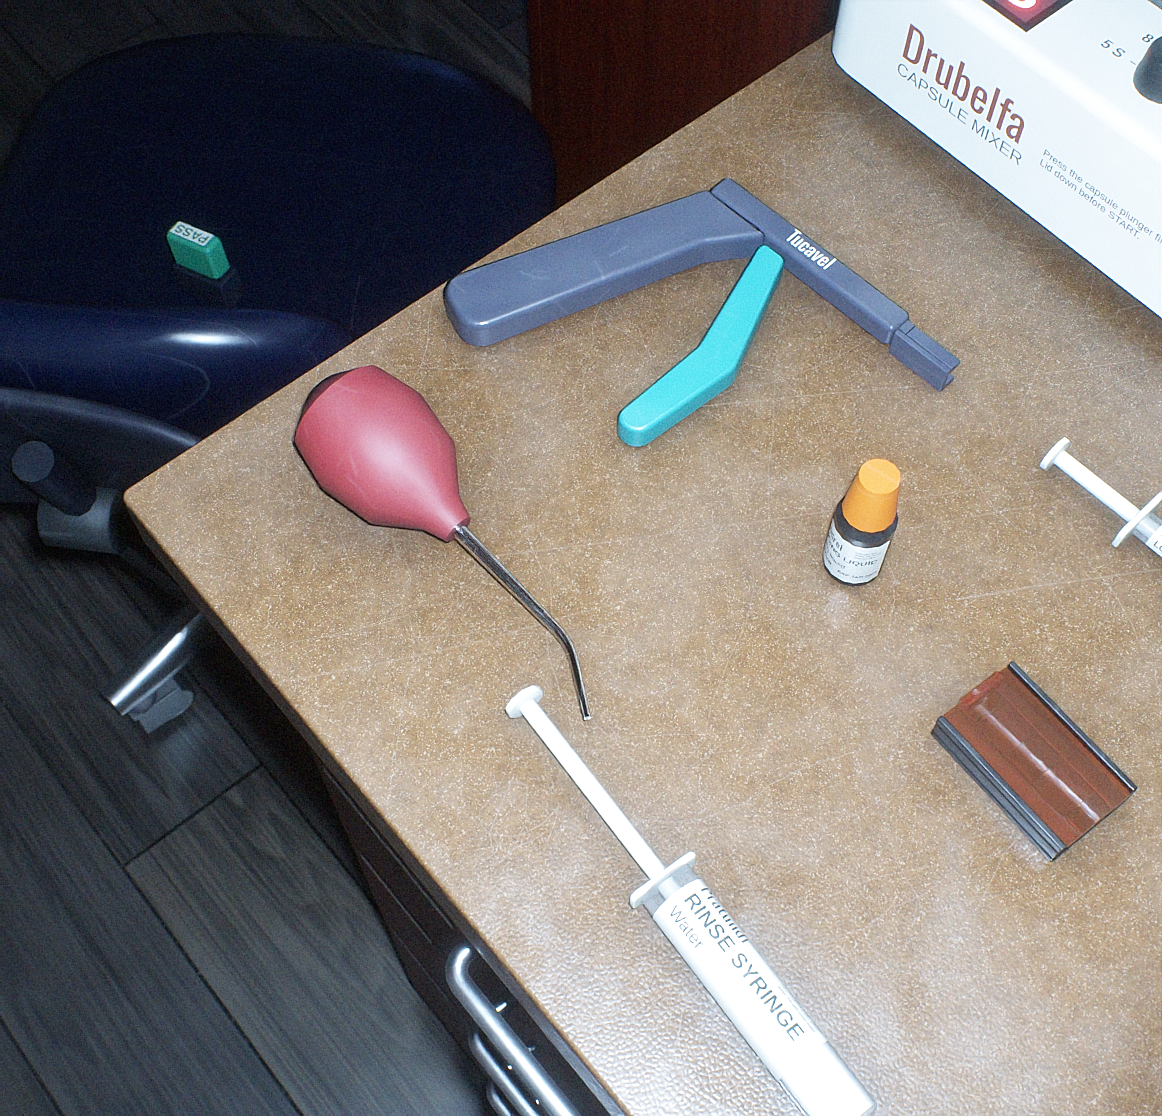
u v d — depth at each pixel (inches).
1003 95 20.61
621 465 20.24
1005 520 19.80
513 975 17.14
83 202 42.28
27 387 28.93
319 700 18.68
